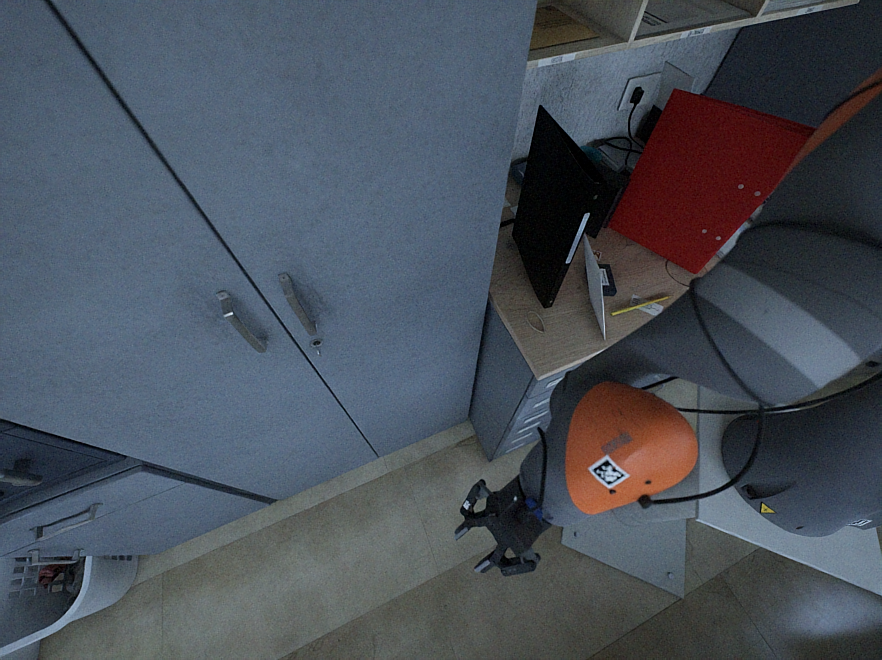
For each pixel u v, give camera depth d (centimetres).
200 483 92.0
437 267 60.2
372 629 114.7
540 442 44.7
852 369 142.0
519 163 103.7
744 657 111.6
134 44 25.9
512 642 113.2
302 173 38.3
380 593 119.7
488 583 121.3
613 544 126.5
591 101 96.7
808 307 26.4
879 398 52.0
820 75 85.5
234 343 54.8
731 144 62.8
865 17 76.3
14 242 32.6
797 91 90.3
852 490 54.6
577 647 112.7
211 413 67.3
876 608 118.4
